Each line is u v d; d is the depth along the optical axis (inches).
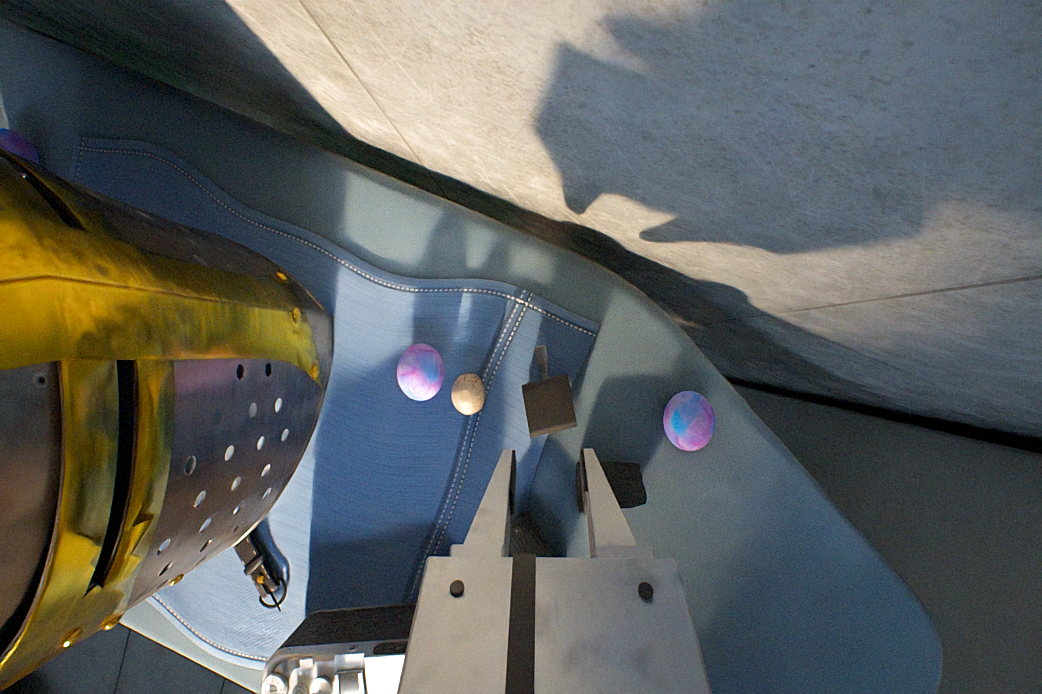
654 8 4.97
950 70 4.23
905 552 20.50
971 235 6.53
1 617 6.93
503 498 10.38
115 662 53.76
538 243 15.05
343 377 15.60
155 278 8.80
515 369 15.01
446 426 15.33
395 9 7.08
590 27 5.67
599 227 13.92
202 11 10.43
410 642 7.18
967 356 11.42
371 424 15.57
